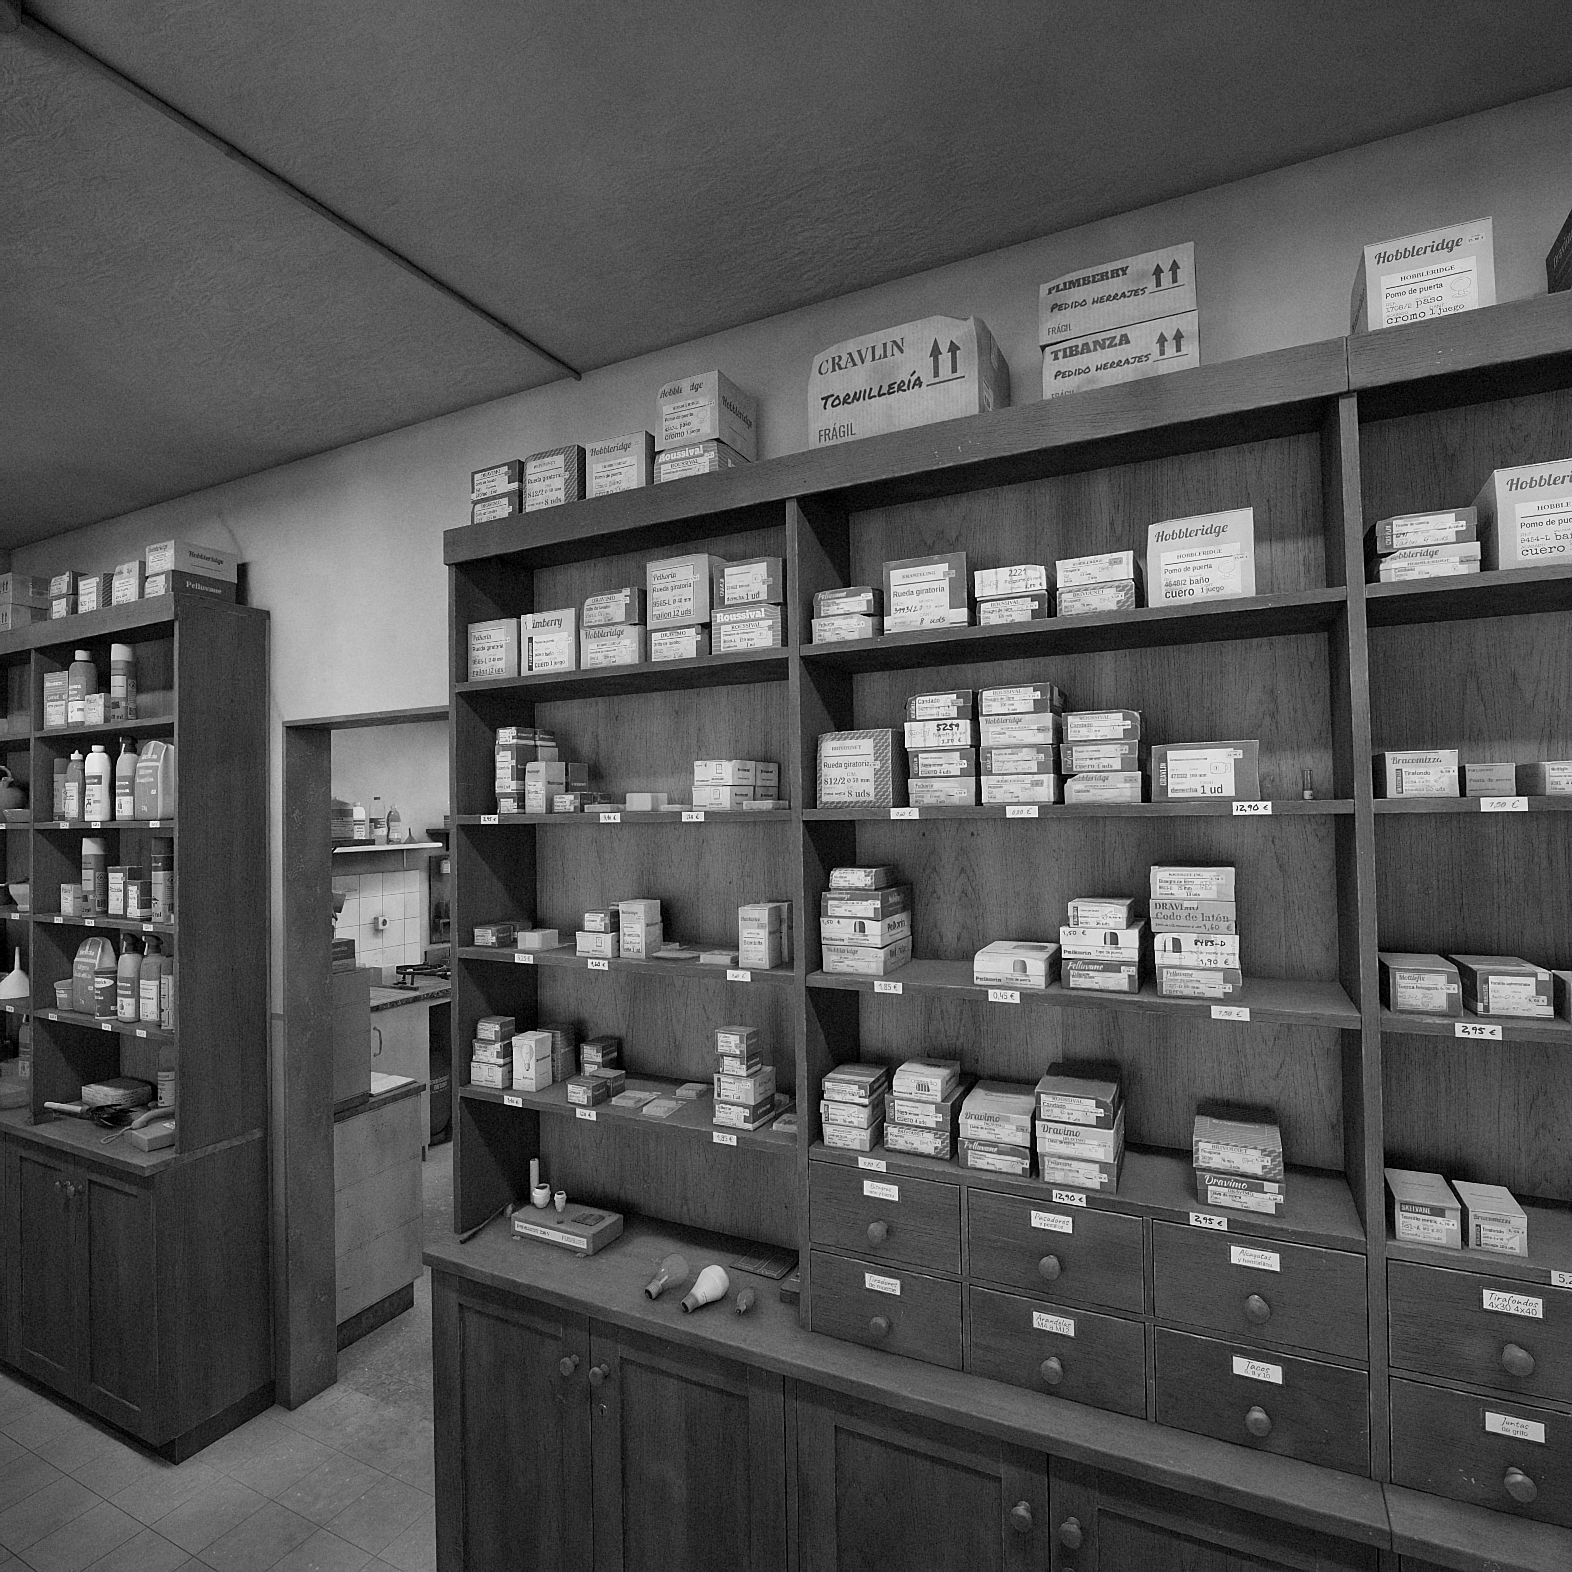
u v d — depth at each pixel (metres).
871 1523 1.450
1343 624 1.267
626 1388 1.675
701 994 1.984
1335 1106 1.437
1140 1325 1.325
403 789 5.172
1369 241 1.446
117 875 2.671
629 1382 1.672
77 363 2.075
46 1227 2.649
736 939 1.946
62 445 2.527
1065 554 1.645
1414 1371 1.173
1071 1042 1.625
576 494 1.869
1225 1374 1.272
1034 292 1.692
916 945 1.762
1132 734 1.388
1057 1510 1.310
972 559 1.723
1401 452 1.410
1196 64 1.289
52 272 1.725
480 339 2.019
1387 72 1.304
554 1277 1.769
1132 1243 1.333
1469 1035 1.153
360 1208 3.000
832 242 1.696
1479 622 1.361
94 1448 2.466
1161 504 1.571
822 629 1.611
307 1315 2.681
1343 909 1.363
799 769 1.598
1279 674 1.484
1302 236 1.490
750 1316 1.621
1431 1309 1.164
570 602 2.172
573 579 2.169
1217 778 1.308
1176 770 1.336
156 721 2.524
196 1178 2.478
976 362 1.476
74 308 1.850
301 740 2.725
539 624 1.917
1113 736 1.400
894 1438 1.426
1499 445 1.352
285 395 2.264
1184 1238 1.301
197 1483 2.335
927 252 1.731
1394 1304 1.182
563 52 1.253
